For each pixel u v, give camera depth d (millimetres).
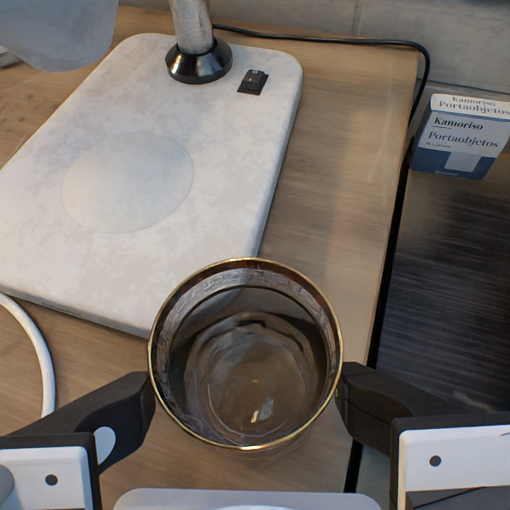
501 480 97
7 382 255
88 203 285
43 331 272
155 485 221
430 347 353
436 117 394
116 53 380
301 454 226
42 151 316
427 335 359
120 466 227
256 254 279
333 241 297
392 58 407
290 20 450
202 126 322
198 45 334
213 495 80
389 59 407
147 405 157
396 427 102
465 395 331
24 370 258
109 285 251
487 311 368
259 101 334
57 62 190
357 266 285
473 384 335
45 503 95
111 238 269
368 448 315
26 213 284
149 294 246
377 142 347
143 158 305
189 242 265
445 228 416
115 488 221
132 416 147
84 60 196
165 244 265
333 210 312
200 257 258
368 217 307
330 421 234
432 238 411
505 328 359
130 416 146
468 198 435
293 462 224
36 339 261
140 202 283
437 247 405
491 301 373
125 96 346
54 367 258
